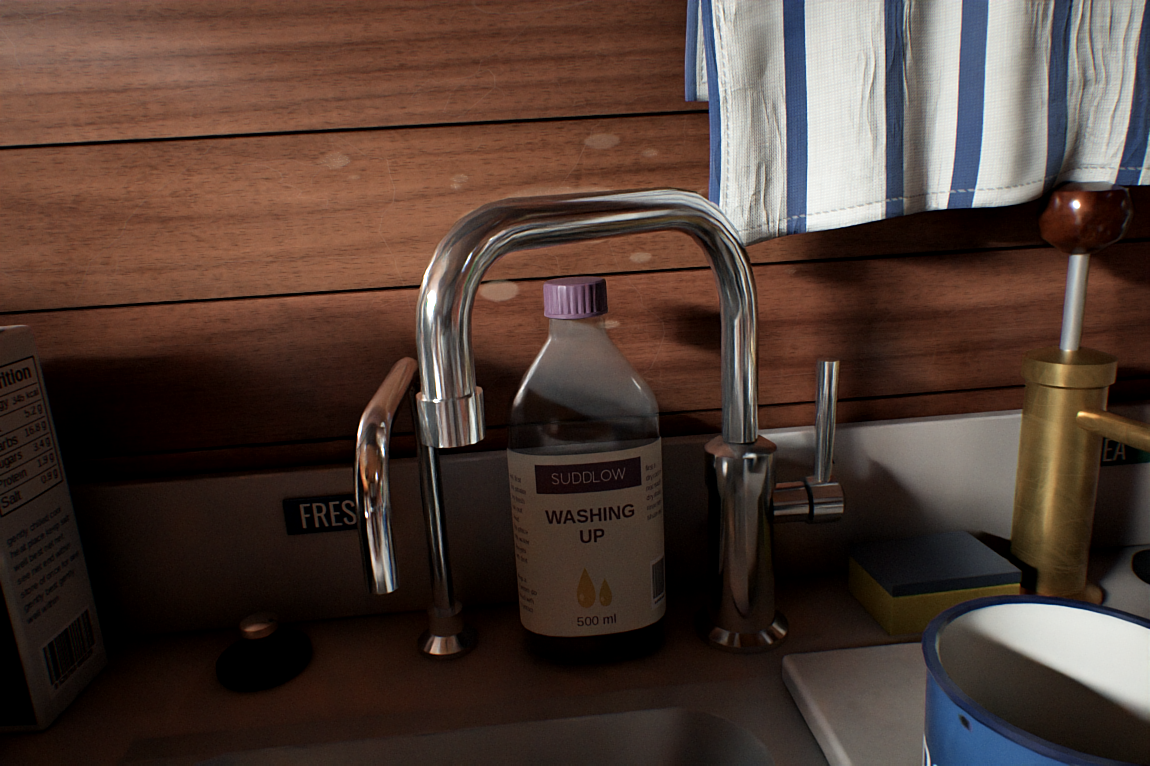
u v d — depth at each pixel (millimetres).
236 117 426
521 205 281
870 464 490
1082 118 407
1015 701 284
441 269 262
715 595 439
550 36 428
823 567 506
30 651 389
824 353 485
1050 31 391
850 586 483
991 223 473
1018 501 462
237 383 461
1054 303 489
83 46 411
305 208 440
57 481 415
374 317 458
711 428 491
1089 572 493
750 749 370
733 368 408
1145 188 476
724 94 389
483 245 267
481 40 426
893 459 491
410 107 431
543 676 420
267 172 433
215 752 375
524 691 409
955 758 232
